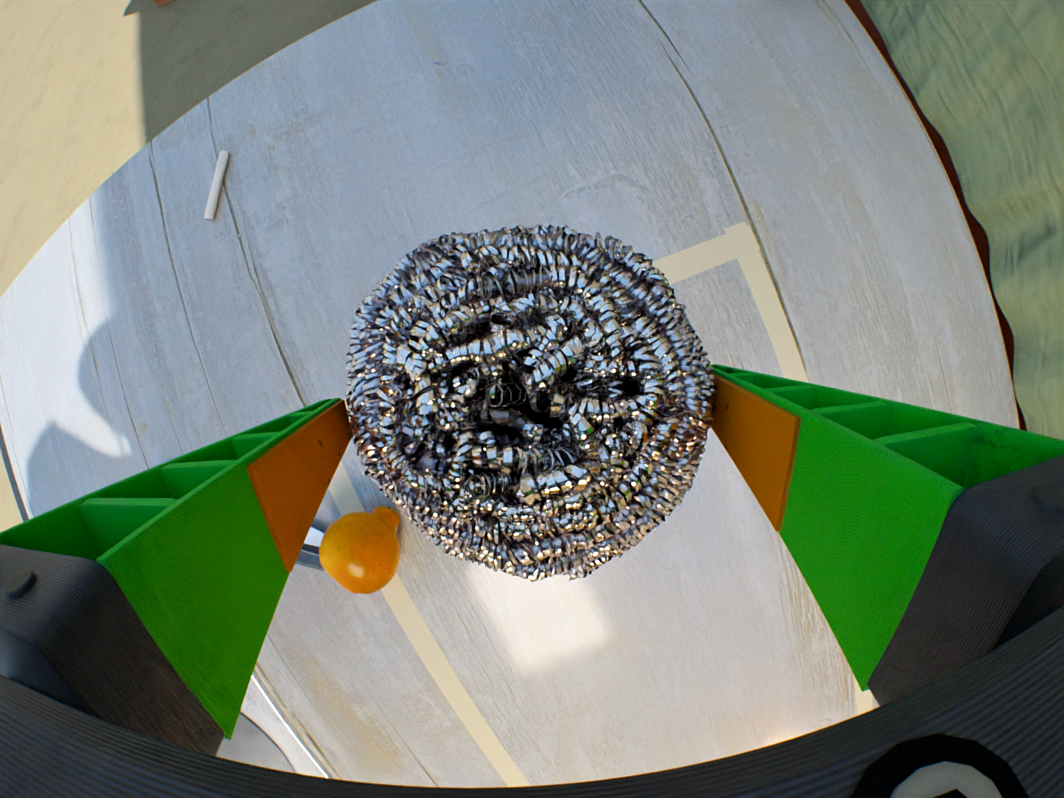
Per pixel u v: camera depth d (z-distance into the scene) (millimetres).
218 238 402
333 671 431
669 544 415
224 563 54
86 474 423
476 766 437
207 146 395
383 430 86
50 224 1228
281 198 399
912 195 386
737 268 397
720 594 418
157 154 396
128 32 1164
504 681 428
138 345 411
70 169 1211
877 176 386
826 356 401
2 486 1313
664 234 397
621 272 90
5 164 1207
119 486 55
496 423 86
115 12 1152
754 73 382
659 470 84
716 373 95
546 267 85
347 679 432
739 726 430
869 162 385
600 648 424
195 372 412
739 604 419
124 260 405
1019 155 278
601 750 433
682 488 91
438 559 420
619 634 423
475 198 397
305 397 412
